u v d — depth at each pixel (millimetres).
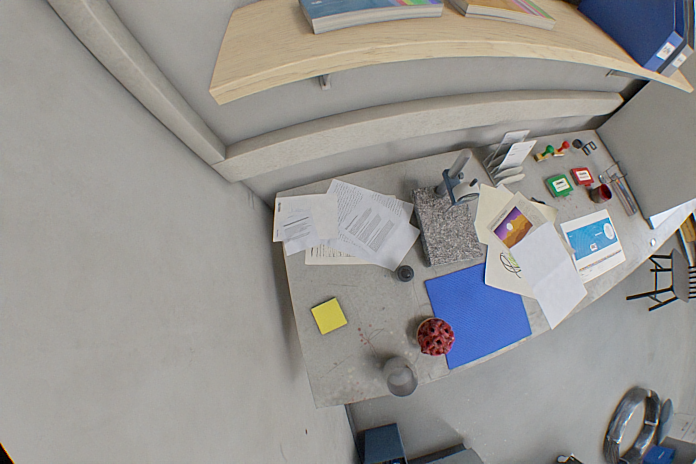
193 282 338
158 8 180
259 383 428
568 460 752
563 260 551
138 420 145
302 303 566
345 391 484
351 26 177
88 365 120
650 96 411
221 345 357
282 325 672
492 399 1099
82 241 155
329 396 480
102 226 186
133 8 160
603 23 207
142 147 269
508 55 183
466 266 575
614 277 516
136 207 247
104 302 166
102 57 168
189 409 224
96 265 168
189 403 230
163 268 277
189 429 206
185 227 352
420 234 607
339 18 166
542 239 580
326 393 483
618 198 612
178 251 320
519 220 608
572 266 545
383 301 558
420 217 587
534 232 590
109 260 187
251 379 406
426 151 761
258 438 334
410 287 566
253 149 477
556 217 605
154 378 195
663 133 406
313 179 759
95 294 157
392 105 501
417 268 582
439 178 671
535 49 175
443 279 565
